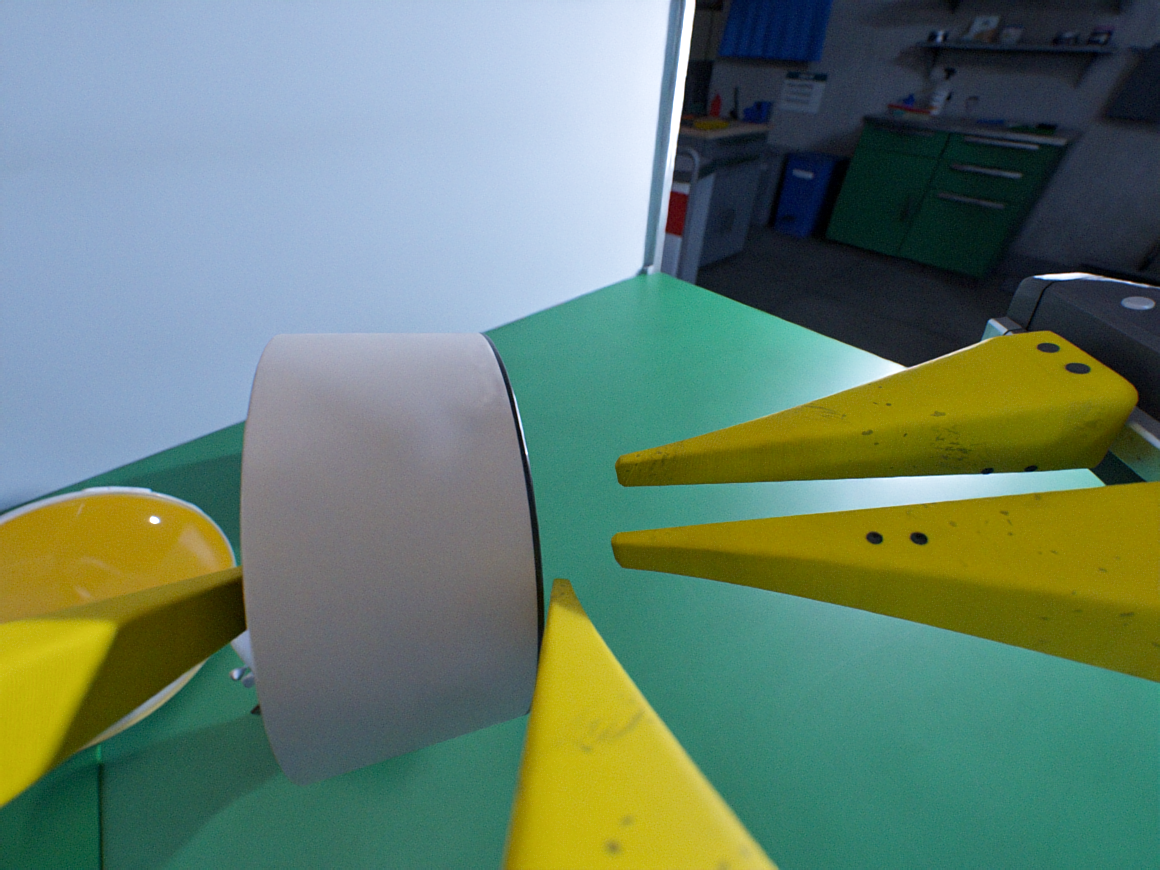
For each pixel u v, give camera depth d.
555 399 0.705
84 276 0.474
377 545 0.083
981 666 0.416
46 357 0.484
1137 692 0.403
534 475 0.582
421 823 0.323
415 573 0.085
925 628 0.442
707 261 3.228
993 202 2.929
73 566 0.311
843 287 3.191
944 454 0.120
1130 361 0.114
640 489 0.569
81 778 0.334
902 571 0.088
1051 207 3.113
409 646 0.085
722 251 3.294
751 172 3.063
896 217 3.343
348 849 0.312
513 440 0.097
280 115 0.518
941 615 0.091
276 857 0.308
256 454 0.081
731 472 0.130
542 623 0.095
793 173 3.788
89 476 0.557
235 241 0.544
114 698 0.064
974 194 2.986
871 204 3.421
